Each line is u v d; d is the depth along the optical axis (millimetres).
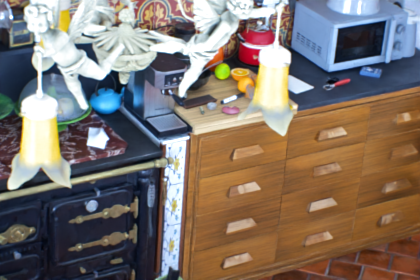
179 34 5150
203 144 4869
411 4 5689
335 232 5542
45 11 2121
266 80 2392
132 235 4787
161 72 4624
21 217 4465
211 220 5088
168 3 5136
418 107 5451
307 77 5309
